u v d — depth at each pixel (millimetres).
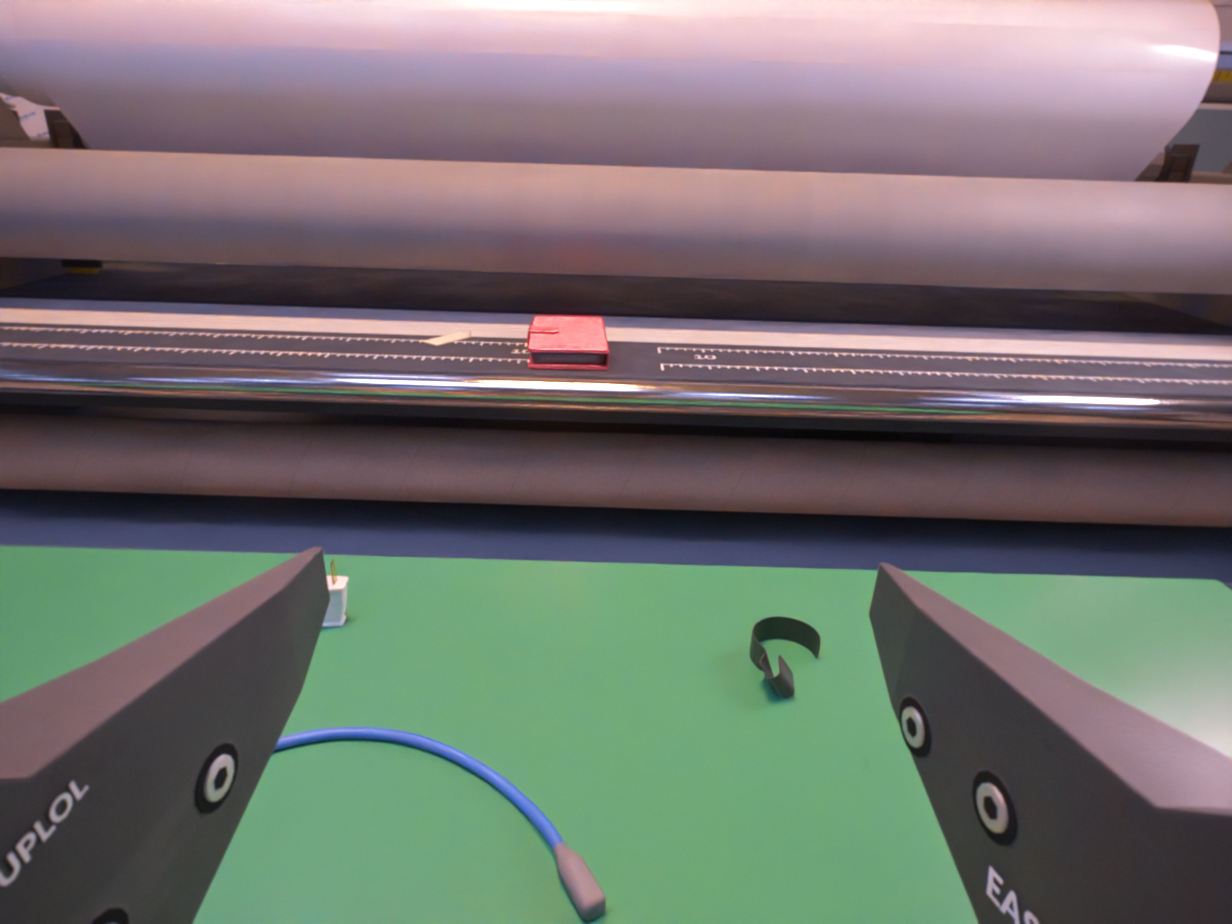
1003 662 94
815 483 850
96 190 915
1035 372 839
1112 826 75
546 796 421
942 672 103
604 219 916
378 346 863
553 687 504
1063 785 82
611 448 857
